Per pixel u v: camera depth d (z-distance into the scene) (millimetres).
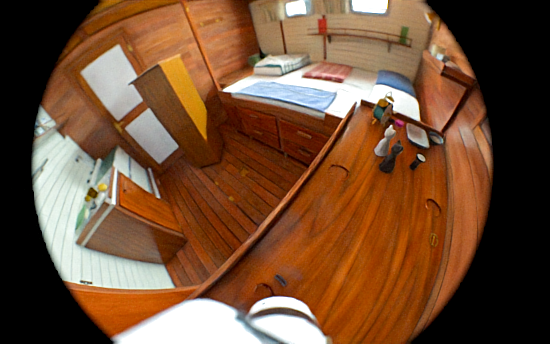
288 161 1560
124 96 1104
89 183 724
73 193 546
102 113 967
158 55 1157
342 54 1355
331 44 1347
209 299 244
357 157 406
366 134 456
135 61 998
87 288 102
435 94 417
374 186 333
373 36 924
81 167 772
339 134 486
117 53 797
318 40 1412
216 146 1731
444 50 245
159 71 815
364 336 123
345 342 128
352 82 1096
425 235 201
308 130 1009
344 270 234
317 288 225
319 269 251
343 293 202
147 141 1580
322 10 1002
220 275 262
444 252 147
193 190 1599
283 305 90
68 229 360
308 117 936
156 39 1025
